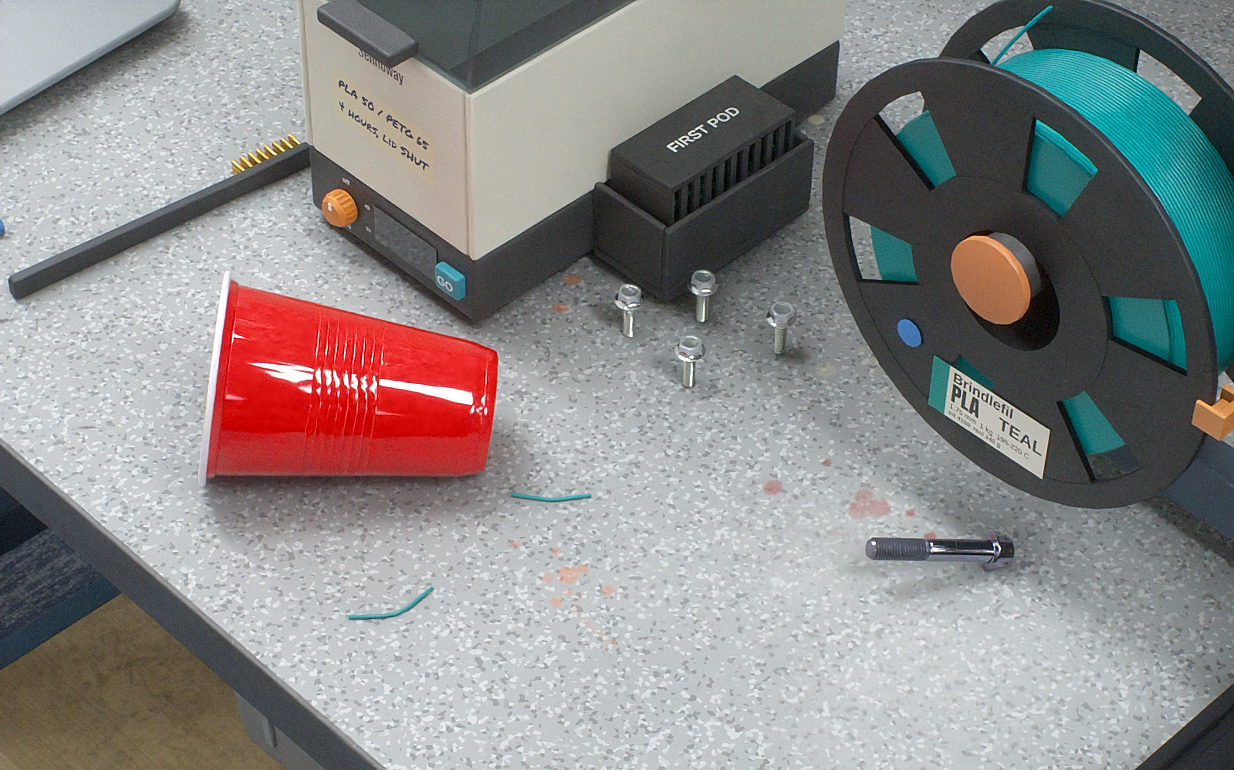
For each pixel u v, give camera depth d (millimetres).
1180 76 1113
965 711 1191
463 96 1262
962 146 1129
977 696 1197
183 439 1300
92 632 1909
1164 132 1111
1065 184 1102
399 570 1244
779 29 1404
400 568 1245
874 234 1203
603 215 1364
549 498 1274
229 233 1404
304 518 1266
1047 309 1184
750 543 1258
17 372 1331
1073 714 1190
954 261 1143
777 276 1387
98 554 1273
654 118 1366
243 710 1821
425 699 1192
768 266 1392
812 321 1364
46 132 1459
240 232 1405
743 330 1358
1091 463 1297
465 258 1327
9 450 1294
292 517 1266
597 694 1195
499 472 1288
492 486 1282
